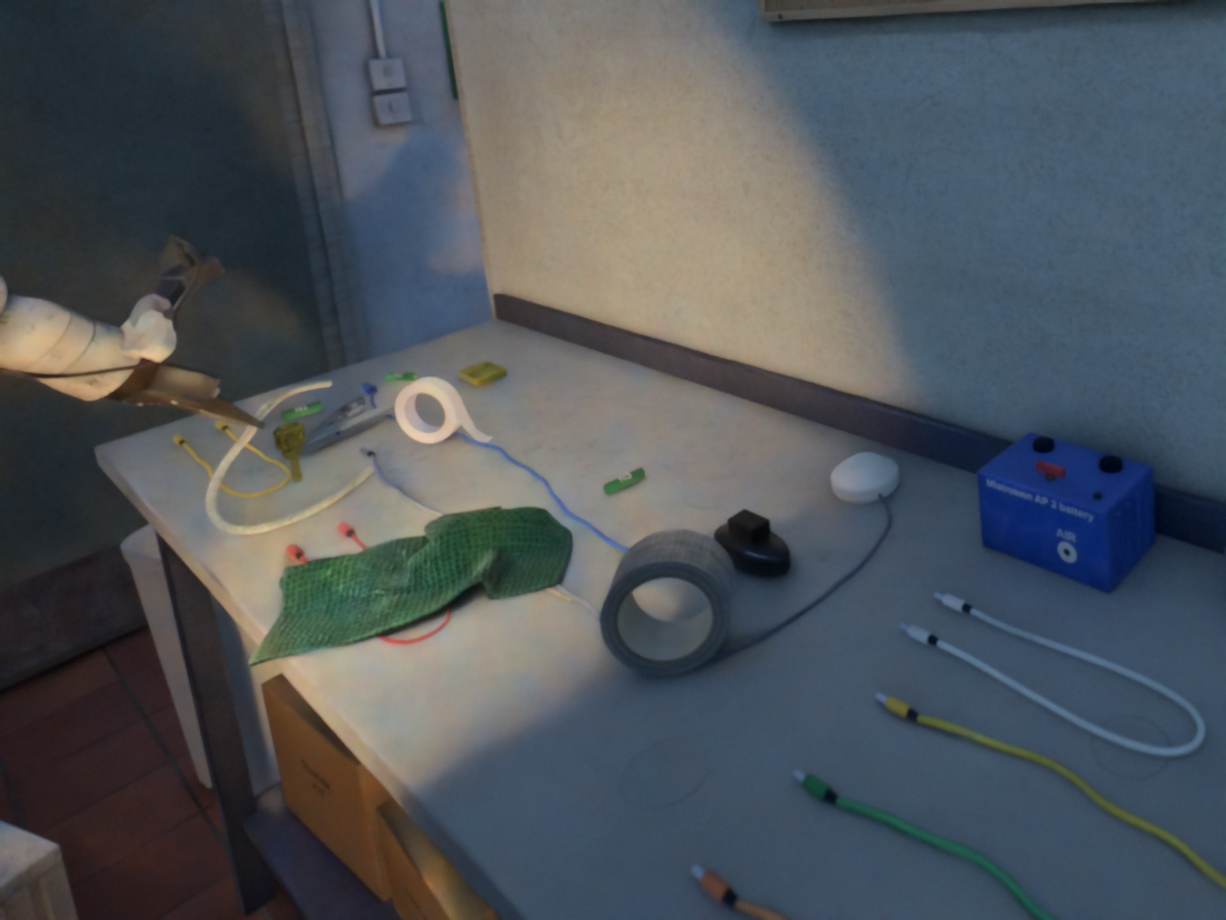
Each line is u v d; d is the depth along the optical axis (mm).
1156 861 599
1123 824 627
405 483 1169
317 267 2496
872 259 1166
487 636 865
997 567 916
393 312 2706
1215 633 803
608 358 1550
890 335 1169
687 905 591
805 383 1270
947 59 1040
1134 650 790
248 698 1572
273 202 2373
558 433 1281
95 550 2120
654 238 1454
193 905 1480
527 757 719
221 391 2300
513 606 907
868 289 1179
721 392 1381
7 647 2009
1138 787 655
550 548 992
